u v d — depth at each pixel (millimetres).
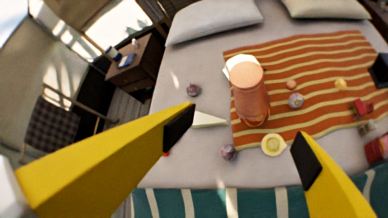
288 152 434
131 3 1016
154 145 50
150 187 586
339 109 396
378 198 200
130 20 1185
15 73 727
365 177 237
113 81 1231
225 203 436
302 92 483
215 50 750
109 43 1436
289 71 537
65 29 1130
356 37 426
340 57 448
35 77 983
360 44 407
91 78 1744
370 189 232
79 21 1019
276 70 563
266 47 628
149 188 535
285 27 632
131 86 1304
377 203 194
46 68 1109
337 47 468
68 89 1414
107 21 1171
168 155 615
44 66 1080
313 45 527
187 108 73
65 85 1373
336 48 469
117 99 1975
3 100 603
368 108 319
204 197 468
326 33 515
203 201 466
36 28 868
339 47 463
